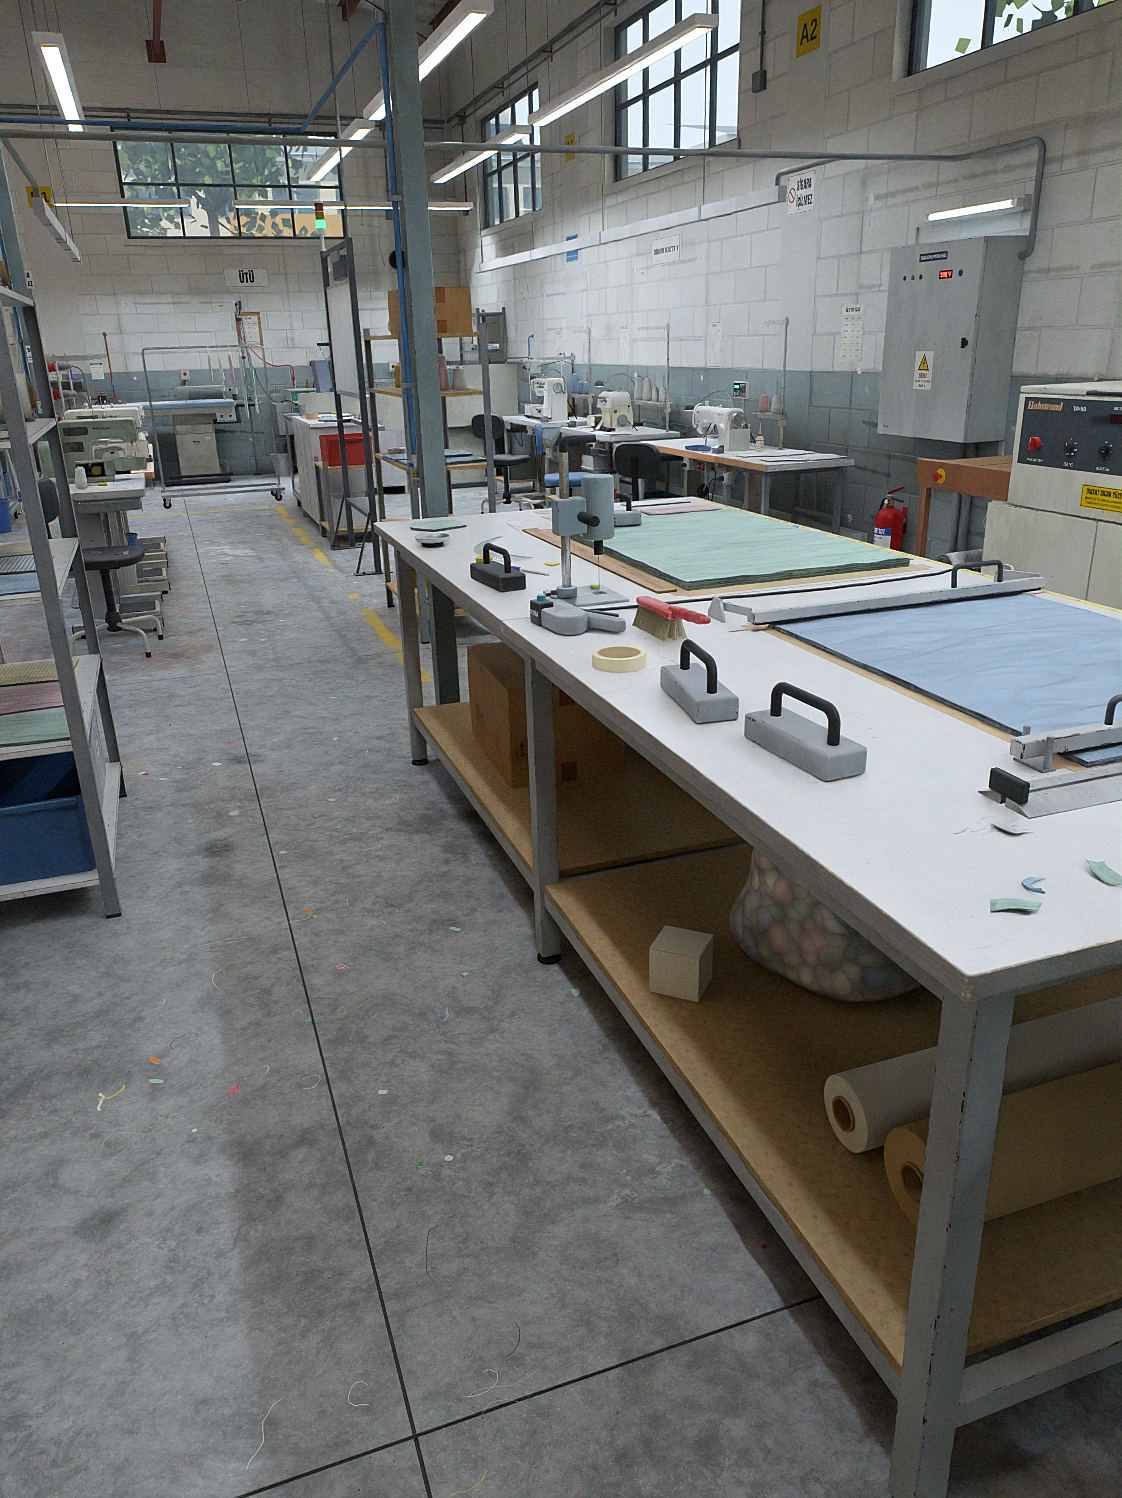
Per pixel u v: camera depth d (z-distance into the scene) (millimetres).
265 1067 2288
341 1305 1717
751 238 6817
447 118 12444
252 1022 2441
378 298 12820
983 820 1318
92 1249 1839
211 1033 2407
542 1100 2163
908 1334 1298
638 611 2237
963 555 4497
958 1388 1294
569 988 2532
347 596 6544
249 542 8455
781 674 1902
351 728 4291
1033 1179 1504
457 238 12899
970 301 4778
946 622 2165
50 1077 2278
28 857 2840
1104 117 4272
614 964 2219
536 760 2439
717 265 7256
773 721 1555
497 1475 1454
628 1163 1991
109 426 5850
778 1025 2009
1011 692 1743
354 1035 2384
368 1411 1546
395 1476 1457
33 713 2976
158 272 11973
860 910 1159
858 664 1931
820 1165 1670
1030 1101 1572
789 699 1772
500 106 11087
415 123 3402
